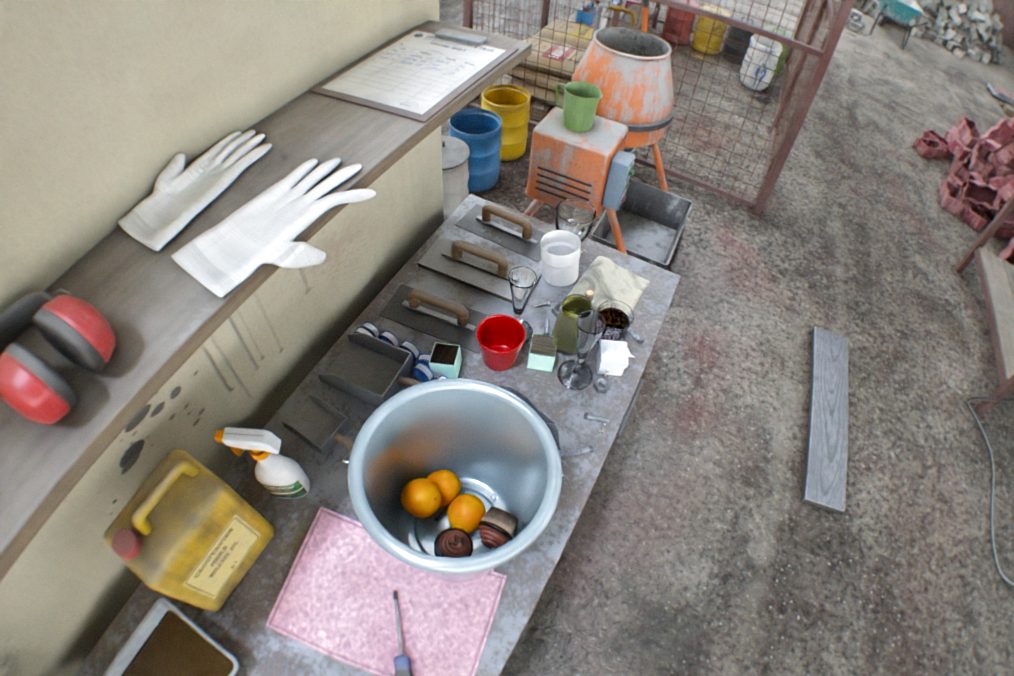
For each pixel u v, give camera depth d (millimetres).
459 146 2441
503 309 1216
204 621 738
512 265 1289
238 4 602
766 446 1950
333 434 948
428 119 748
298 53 747
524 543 626
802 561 1652
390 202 1202
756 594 1580
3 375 347
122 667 641
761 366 2199
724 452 1929
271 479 827
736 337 2294
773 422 2021
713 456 1917
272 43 690
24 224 454
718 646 1469
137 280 525
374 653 741
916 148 3702
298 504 894
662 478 1853
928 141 3697
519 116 2794
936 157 3662
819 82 2183
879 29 6072
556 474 690
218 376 878
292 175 632
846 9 1889
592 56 1898
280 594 785
